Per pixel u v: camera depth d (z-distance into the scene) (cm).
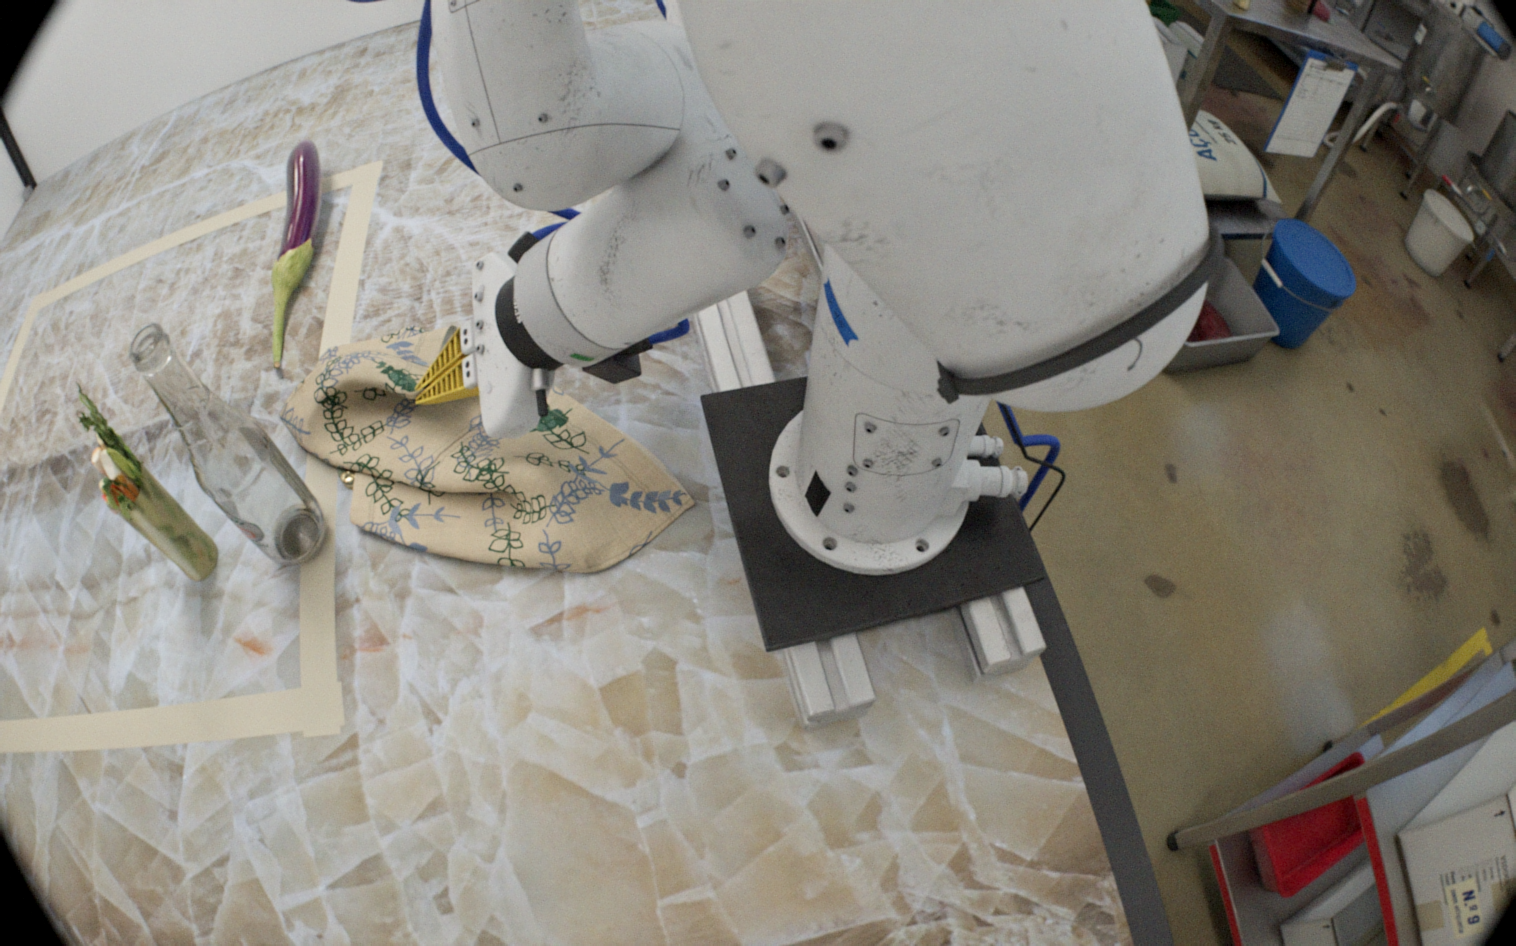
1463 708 75.1
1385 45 257.4
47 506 48.7
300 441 52.0
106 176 76.5
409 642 46.8
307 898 36.7
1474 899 49.1
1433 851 58.7
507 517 51.6
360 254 65.3
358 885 37.9
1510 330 214.3
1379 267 216.7
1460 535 156.8
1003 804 43.5
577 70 25.9
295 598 47.5
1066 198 15.3
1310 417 174.0
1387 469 167.0
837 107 13.0
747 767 44.4
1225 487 160.5
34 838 32.7
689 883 40.4
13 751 36.0
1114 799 43.8
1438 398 184.4
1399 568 150.6
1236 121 255.8
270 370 57.8
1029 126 13.5
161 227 68.9
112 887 33.1
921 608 45.3
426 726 44.0
